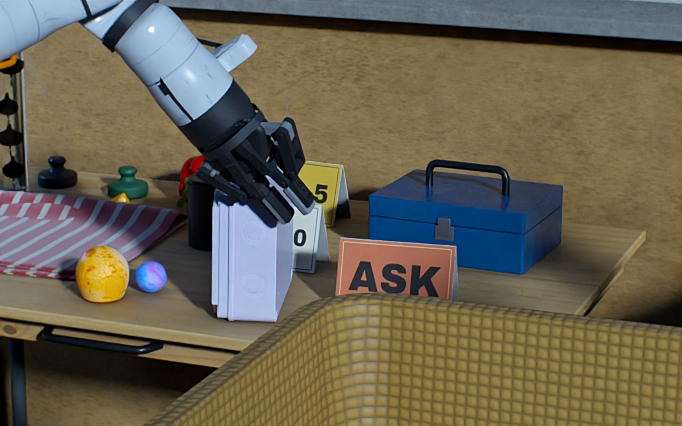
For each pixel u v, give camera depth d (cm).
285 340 90.4
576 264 215.9
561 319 93.2
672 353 91.2
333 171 231.7
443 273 196.0
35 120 263.3
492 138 238.1
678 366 91.2
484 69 236.2
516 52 234.1
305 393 92.9
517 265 211.5
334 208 231.2
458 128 239.5
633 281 235.8
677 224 231.7
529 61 233.7
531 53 233.4
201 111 178.2
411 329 96.2
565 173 235.6
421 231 215.6
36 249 218.8
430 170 221.1
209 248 220.7
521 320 93.8
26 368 274.6
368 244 198.1
